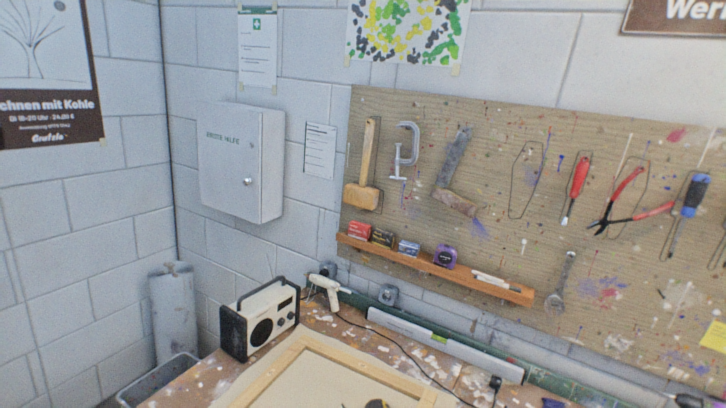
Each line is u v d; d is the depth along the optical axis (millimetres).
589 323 1070
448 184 1176
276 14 1377
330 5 1261
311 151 1453
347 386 1123
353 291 1501
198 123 1525
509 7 1002
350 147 1323
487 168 1103
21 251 1457
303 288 1607
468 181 1142
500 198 1106
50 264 1559
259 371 1143
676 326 964
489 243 1158
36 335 1580
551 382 1177
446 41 1102
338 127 1368
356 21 1227
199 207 1909
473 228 1171
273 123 1426
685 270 925
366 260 1414
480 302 1223
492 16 1027
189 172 1877
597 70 940
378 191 1279
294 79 1418
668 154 885
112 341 1898
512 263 1137
